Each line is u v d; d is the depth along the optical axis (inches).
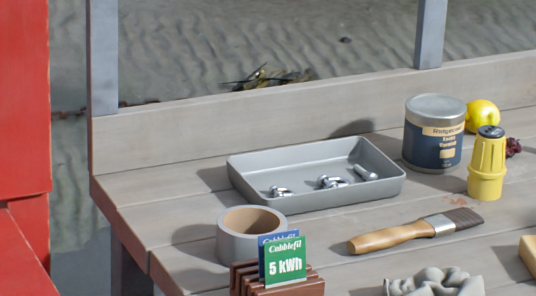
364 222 78.74
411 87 88.95
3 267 73.66
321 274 73.68
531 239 75.54
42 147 77.98
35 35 75.20
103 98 80.49
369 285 72.92
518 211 80.66
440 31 88.26
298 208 78.81
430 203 81.05
